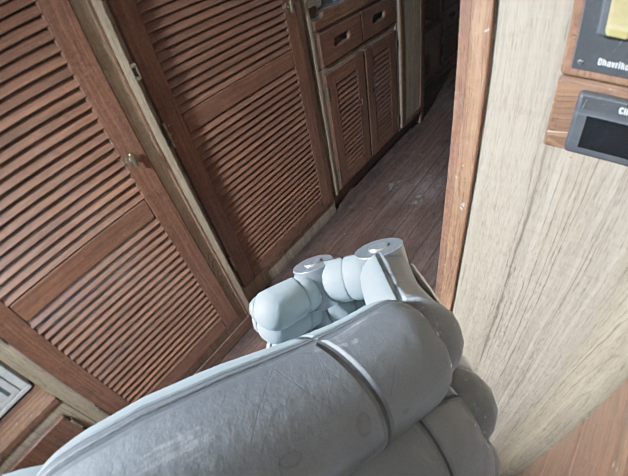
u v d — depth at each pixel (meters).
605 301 0.406
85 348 0.905
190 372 1.282
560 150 0.334
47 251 0.755
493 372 0.653
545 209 0.384
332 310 0.137
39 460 0.860
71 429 0.924
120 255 0.911
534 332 0.518
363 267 0.111
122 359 1.003
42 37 0.610
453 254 0.508
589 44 0.250
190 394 0.057
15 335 0.737
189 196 1.031
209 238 1.145
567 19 0.261
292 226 1.595
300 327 0.133
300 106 1.375
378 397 0.059
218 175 1.170
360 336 0.065
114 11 0.757
